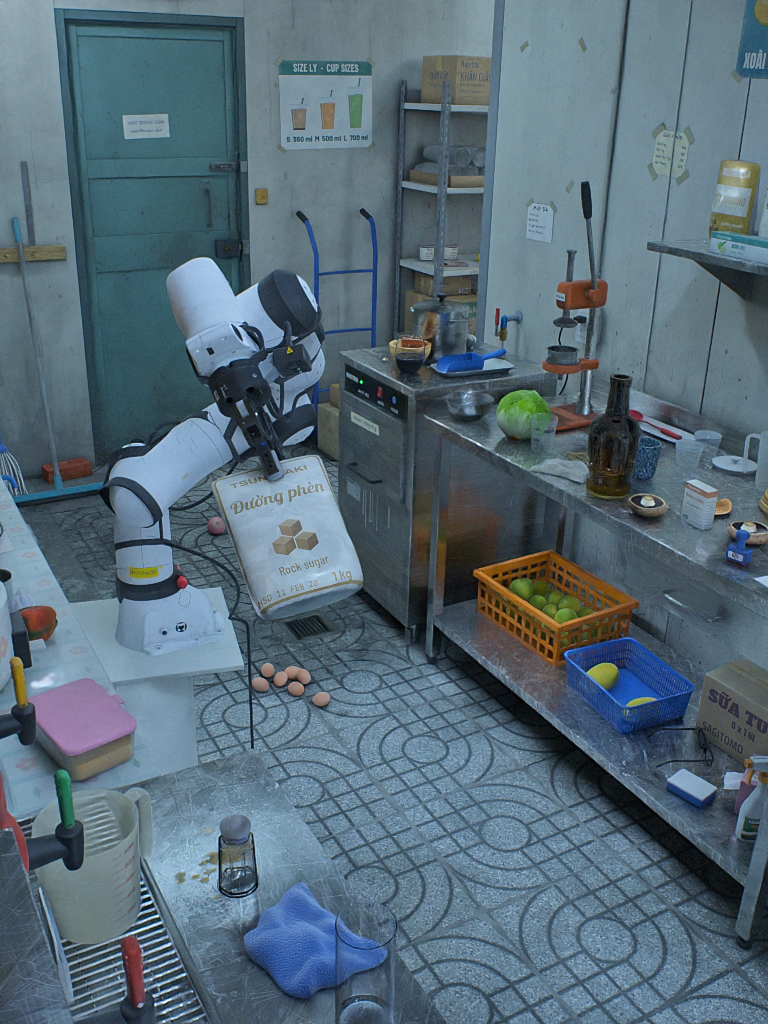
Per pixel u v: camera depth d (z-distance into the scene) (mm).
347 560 1200
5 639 1639
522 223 3431
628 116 2905
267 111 4682
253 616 3570
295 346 1309
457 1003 2077
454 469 3200
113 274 4639
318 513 1227
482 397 3006
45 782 1480
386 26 4817
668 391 2964
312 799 2666
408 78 4972
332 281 5173
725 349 2744
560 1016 2053
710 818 2351
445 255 5247
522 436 2764
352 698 3111
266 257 4946
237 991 1088
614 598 3104
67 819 944
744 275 2612
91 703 1555
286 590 1172
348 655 3344
